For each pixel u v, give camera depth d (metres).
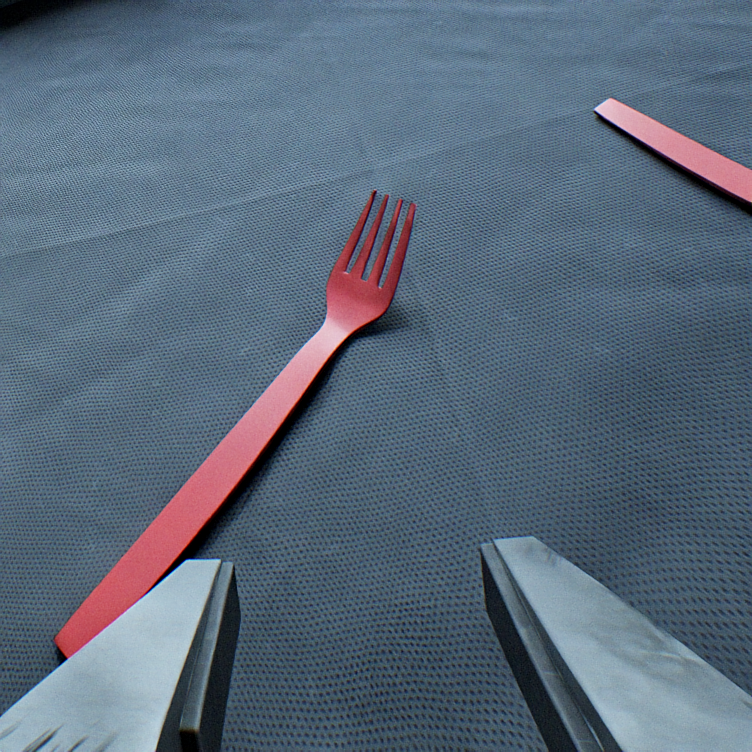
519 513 0.163
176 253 0.299
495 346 0.206
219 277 0.280
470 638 0.145
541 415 0.182
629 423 0.168
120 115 0.400
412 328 0.226
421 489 0.181
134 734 0.051
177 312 0.273
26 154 0.405
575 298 0.206
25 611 0.193
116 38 0.476
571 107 0.271
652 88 0.258
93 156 0.379
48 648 0.181
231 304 0.266
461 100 0.303
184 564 0.086
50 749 0.050
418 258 0.248
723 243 0.195
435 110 0.305
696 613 0.134
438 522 0.171
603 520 0.153
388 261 0.252
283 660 0.158
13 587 0.201
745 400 0.160
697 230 0.203
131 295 0.290
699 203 0.210
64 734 0.052
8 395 0.270
